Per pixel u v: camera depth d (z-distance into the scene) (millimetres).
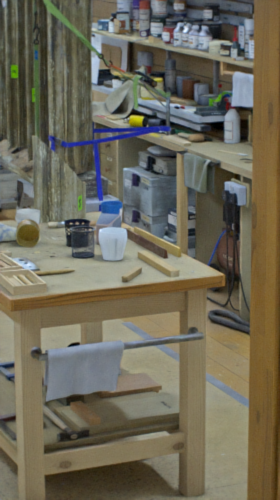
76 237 5011
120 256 4996
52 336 6847
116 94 8491
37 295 4561
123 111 8506
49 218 5575
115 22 8536
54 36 7383
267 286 3032
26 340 4616
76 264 4946
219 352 6597
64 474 5195
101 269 4878
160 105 7991
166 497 4991
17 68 8235
